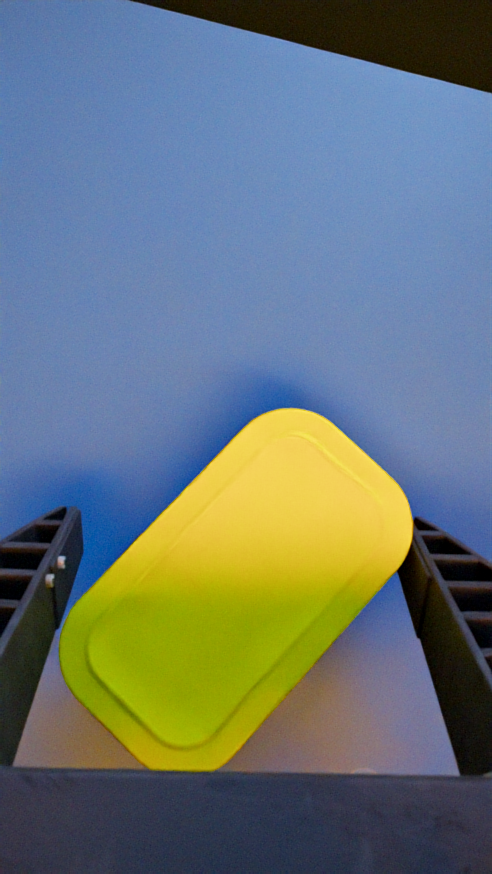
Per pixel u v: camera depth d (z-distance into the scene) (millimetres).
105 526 219
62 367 227
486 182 242
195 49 246
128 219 235
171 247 234
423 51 516
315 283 234
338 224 238
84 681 165
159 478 222
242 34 248
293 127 243
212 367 228
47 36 245
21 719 141
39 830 91
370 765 211
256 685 165
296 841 91
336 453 175
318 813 95
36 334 228
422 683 215
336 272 235
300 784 99
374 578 171
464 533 223
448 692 146
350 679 215
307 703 213
